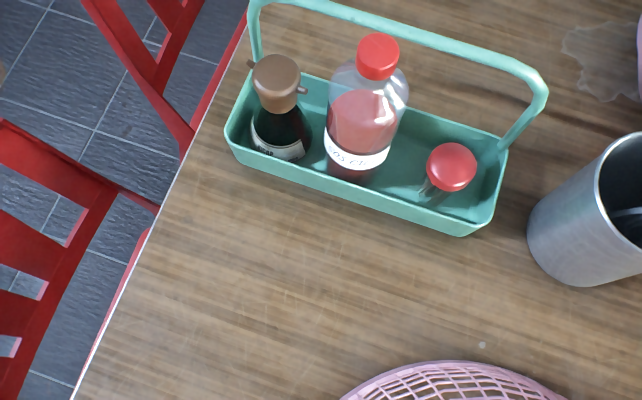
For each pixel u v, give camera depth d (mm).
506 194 546
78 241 700
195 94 1412
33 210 1302
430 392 484
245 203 536
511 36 606
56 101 1395
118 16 667
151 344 491
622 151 449
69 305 1234
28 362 666
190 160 548
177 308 502
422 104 576
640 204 499
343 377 486
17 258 610
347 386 484
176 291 506
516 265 523
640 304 515
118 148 1359
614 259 419
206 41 1464
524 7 619
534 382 474
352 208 537
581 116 577
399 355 494
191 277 511
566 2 623
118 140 1365
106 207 731
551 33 609
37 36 1454
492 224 536
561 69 594
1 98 1395
